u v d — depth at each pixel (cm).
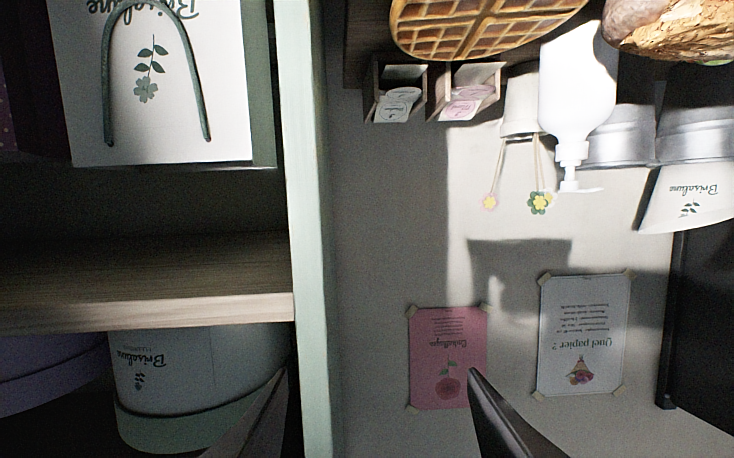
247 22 30.9
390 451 69.5
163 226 55.6
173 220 55.5
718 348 59.1
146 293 19.6
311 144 17.0
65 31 26.8
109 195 54.5
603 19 23.7
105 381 59.2
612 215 64.1
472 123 60.2
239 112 27.3
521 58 44.3
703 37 20.1
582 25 30.5
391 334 65.6
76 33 26.8
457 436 69.7
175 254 34.0
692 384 63.8
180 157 28.0
